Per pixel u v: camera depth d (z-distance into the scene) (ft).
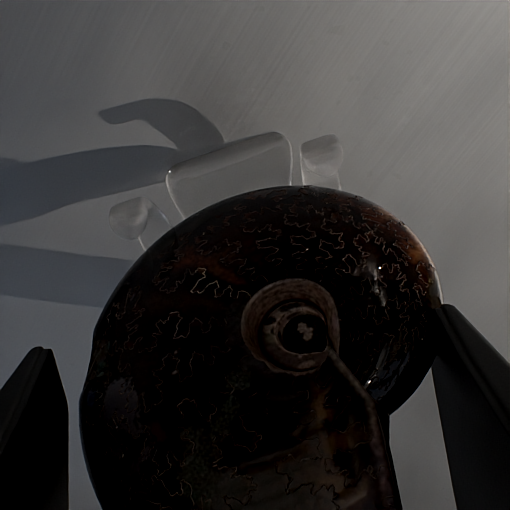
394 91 0.417
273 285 0.335
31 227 0.446
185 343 0.324
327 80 0.408
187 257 0.359
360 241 0.341
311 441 0.276
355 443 0.270
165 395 0.311
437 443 0.630
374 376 0.304
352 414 0.276
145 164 0.428
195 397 0.305
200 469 0.287
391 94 0.418
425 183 0.459
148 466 0.298
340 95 0.415
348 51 0.399
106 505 0.306
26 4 0.363
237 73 0.400
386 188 0.458
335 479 0.266
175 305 0.340
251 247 0.350
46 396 0.301
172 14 0.375
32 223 0.445
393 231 0.346
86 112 0.404
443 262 0.501
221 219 0.372
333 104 0.418
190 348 0.321
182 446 0.295
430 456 0.641
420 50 0.403
